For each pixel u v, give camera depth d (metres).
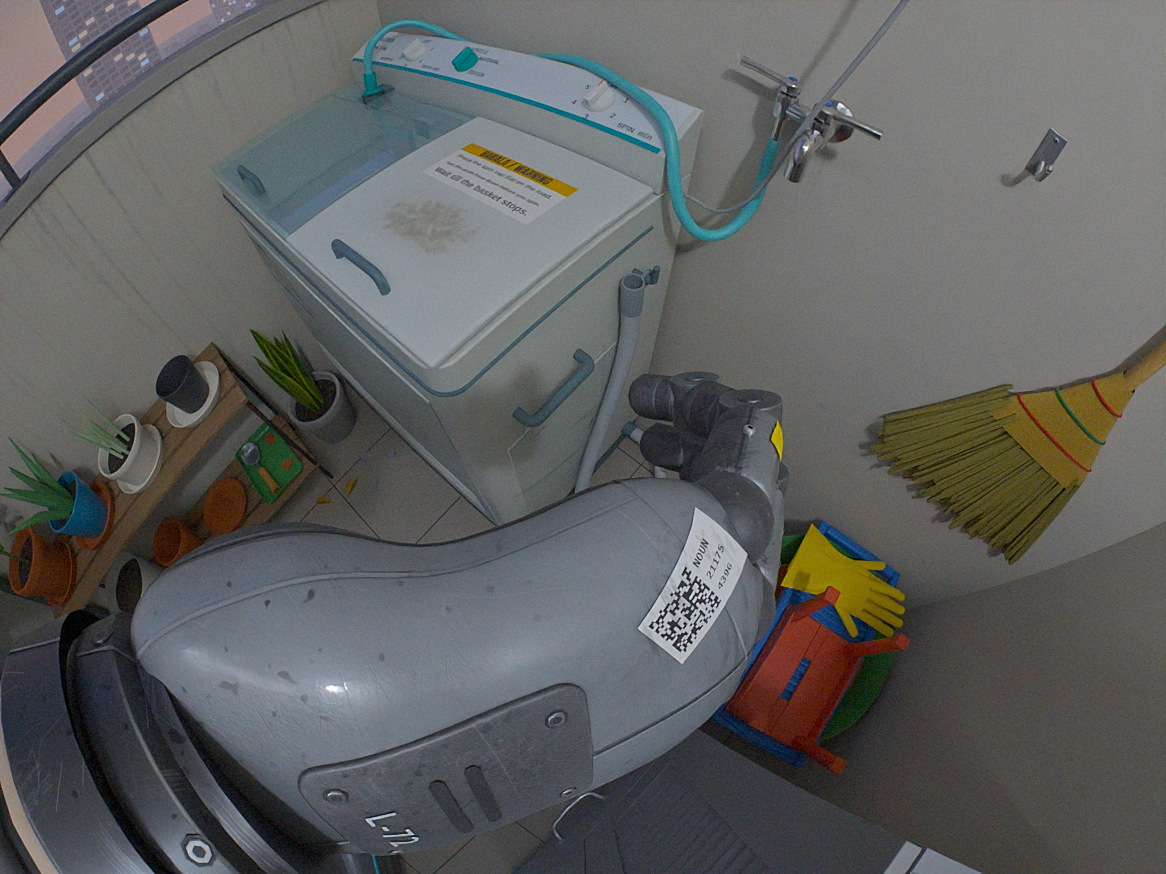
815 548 0.944
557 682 0.055
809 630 0.884
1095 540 0.468
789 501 1.081
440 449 0.751
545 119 0.564
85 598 0.575
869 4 0.288
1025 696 0.454
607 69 0.511
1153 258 0.225
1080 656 0.390
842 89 0.385
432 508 1.184
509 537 0.063
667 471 1.251
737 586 0.071
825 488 0.944
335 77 0.731
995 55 0.238
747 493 0.078
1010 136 0.287
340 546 0.052
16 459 0.479
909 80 0.325
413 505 1.185
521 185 0.536
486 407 0.542
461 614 0.053
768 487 0.085
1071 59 0.179
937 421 0.579
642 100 0.485
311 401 1.093
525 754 0.054
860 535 0.967
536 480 0.853
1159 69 0.107
